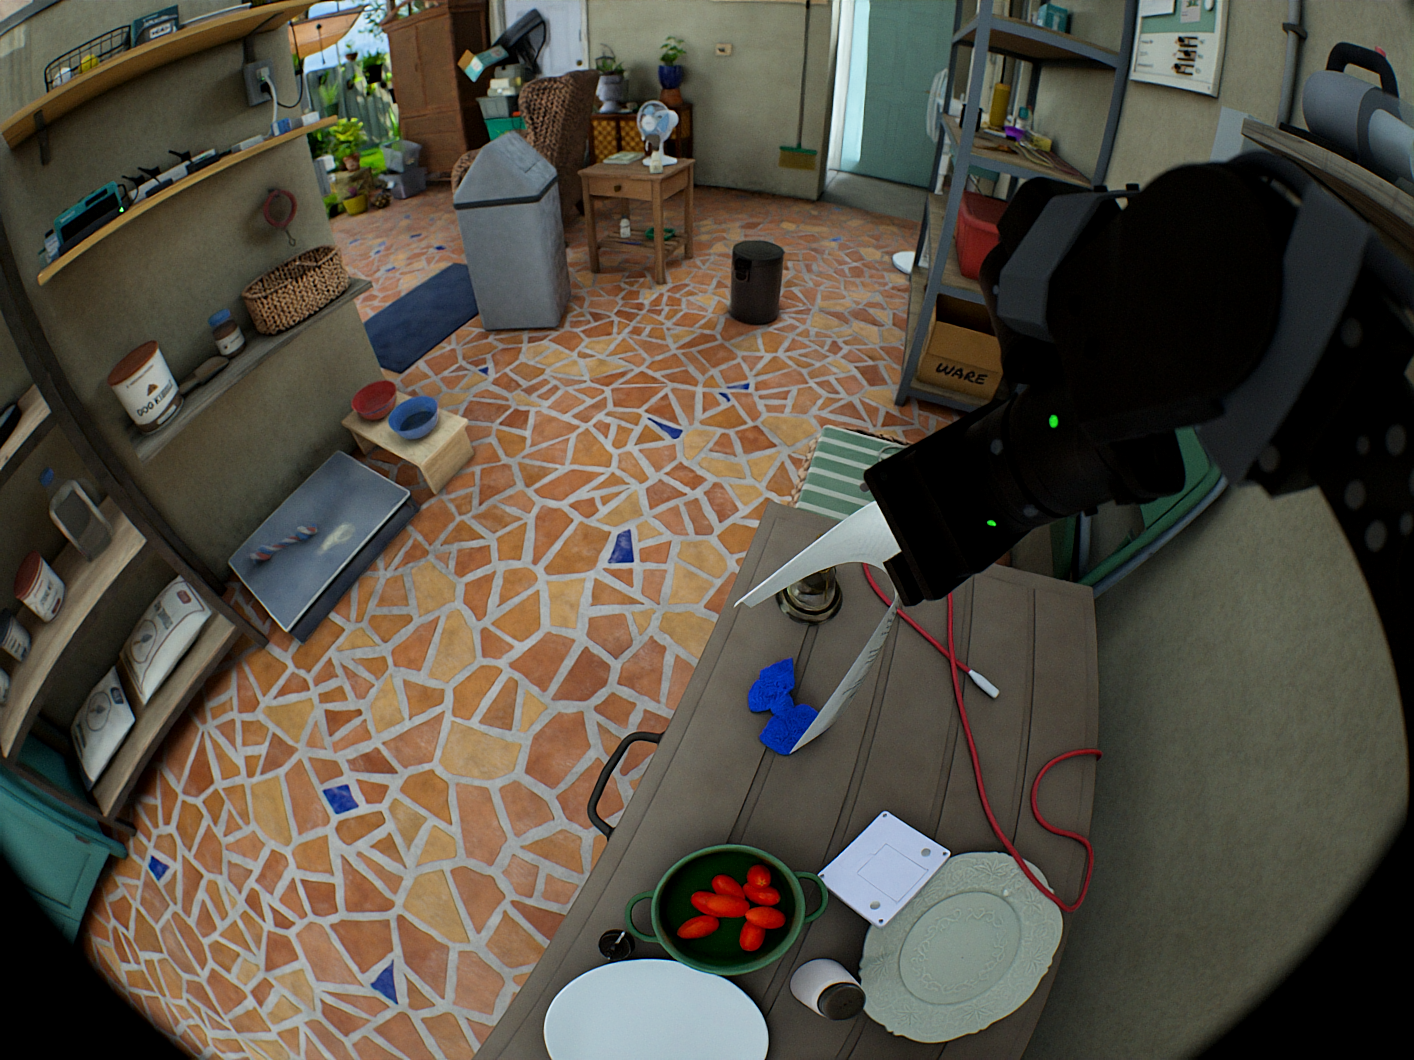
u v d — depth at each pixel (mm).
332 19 3459
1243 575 364
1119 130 922
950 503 207
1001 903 283
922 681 523
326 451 1472
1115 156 959
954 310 1914
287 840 591
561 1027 201
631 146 3488
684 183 2460
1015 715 468
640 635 1133
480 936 546
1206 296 70
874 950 265
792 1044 194
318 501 1294
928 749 455
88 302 585
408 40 3497
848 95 4097
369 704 921
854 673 279
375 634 1071
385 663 1012
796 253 2880
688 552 1324
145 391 700
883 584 636
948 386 1710
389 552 1273
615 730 948
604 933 281
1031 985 179
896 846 349
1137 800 366
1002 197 2375
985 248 1383
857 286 2560
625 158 2402
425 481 1495
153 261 749
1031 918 253
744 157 3754
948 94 1975
